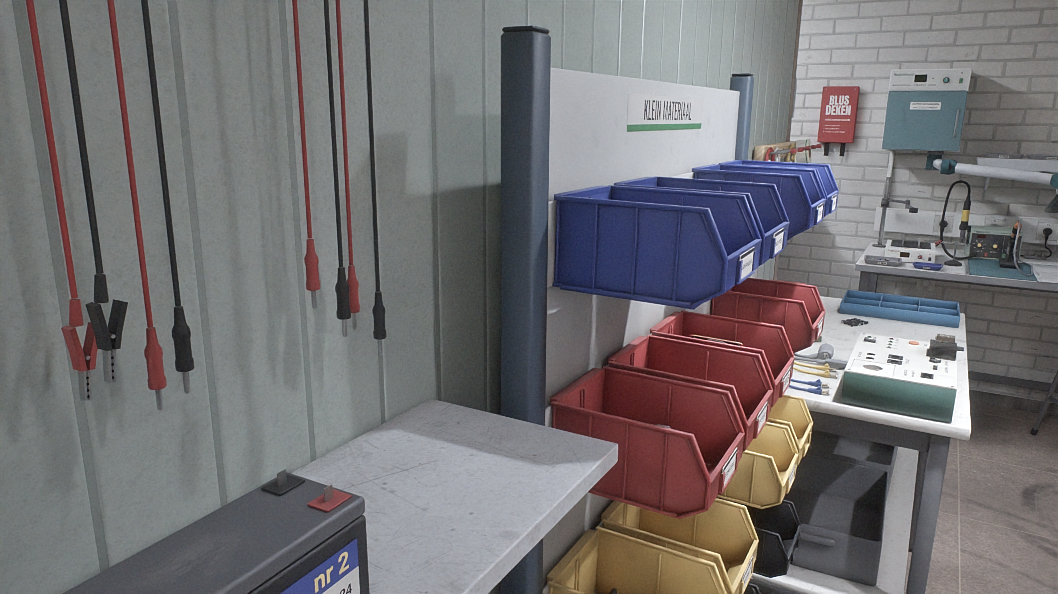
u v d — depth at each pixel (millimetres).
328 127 640
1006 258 3442
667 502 802
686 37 1426
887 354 1660
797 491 2139
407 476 642
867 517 2004
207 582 346
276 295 613
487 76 844
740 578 1000
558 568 934
